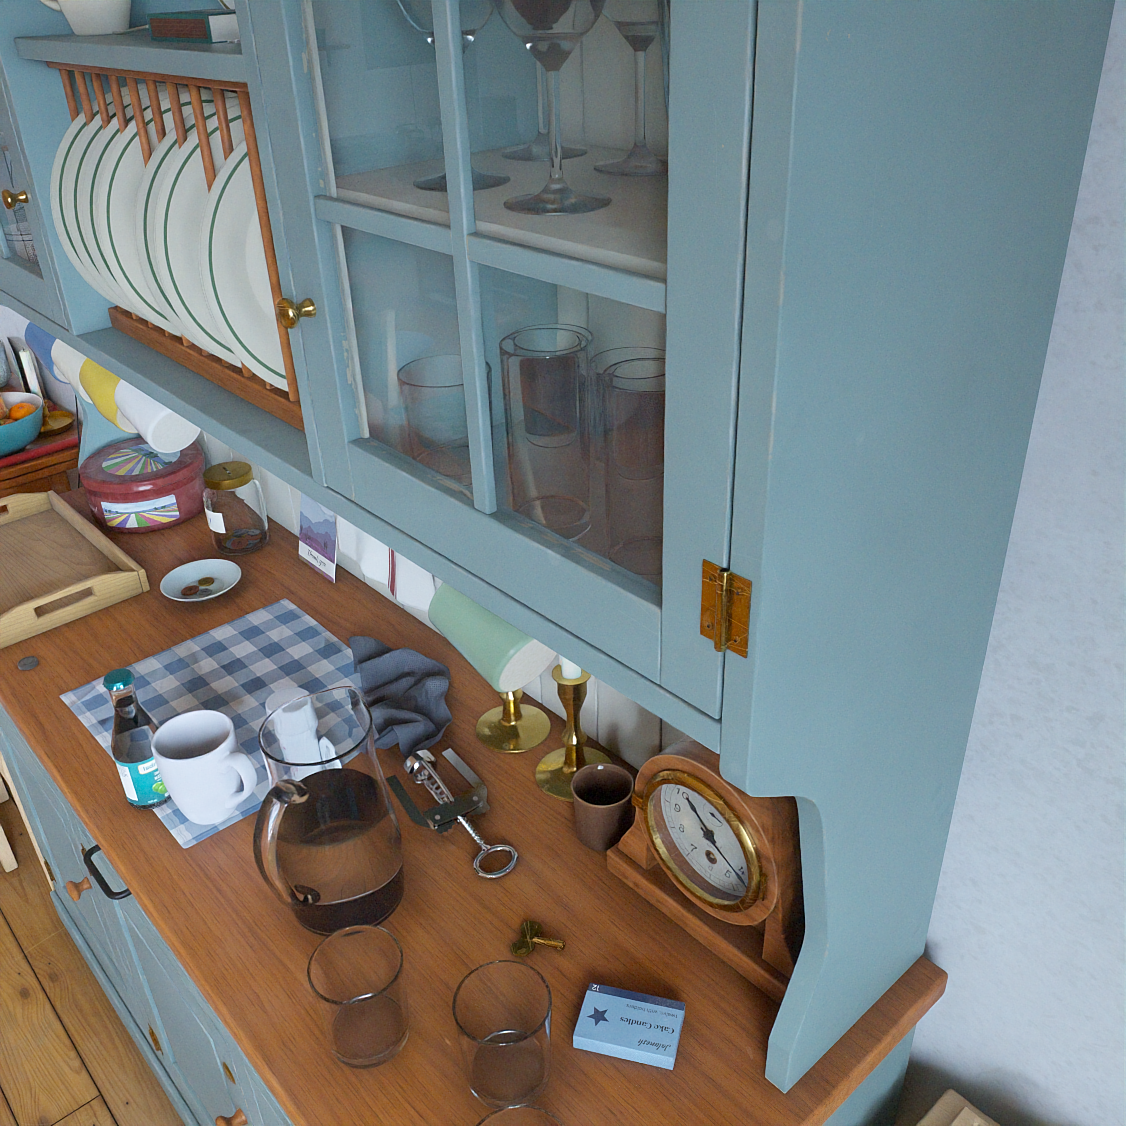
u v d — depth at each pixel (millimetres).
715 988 928
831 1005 835
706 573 561
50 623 1463
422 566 807
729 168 456
